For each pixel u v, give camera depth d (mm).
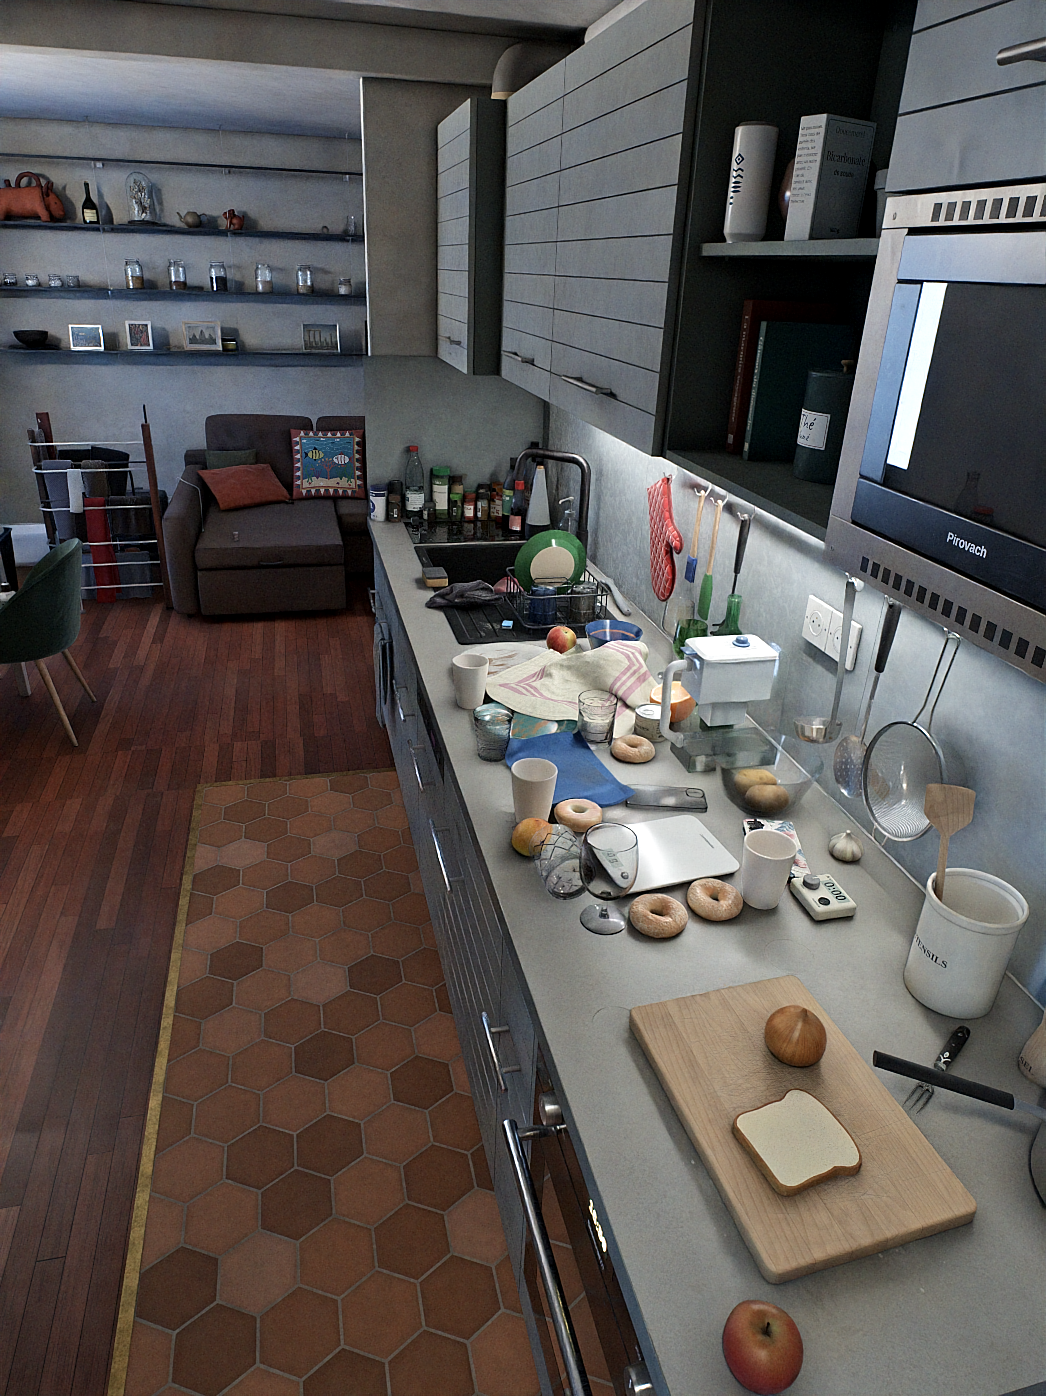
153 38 2596
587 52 1772
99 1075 2135
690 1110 1017
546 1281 1052
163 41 2605
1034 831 1207
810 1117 999
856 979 1251
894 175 875
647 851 1480
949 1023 1182
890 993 1228
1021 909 1164
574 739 1833
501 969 1506
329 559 4762
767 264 1489
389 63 2762
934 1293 860
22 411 5474
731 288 1493
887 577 940
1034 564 741
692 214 1427
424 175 2979
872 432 937
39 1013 2301
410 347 3203
